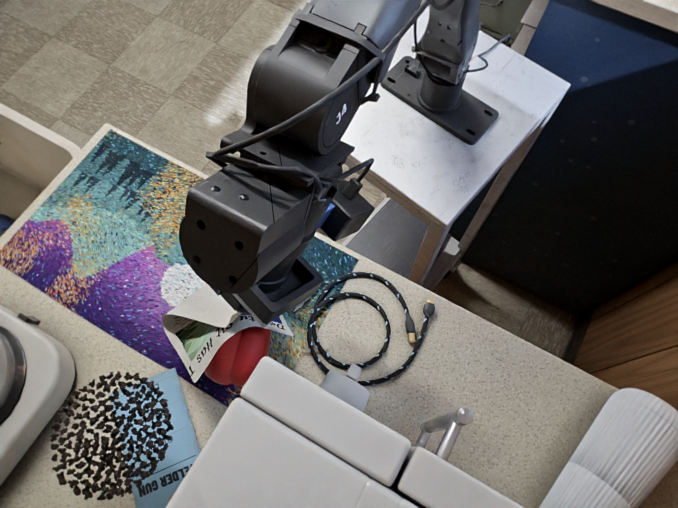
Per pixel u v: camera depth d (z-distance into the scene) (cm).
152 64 194.0
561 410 56.2
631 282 124.7
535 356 58.6
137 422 46.3
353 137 75.2
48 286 62.0
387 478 29.1
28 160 98.3
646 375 98.1
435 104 74.5
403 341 59.3
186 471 53.6
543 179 109.6
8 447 50.8
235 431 29.9
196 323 55.1
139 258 63.4
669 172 90.6
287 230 31.5
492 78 79.6
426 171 72.9
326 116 29.9
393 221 131.6
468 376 57.7
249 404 30.8
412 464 29.4
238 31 200.6
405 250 128.4
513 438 55.1
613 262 121.6
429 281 135.8
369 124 76.1
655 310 108.4
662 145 86.5
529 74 79.9
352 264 63.0
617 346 117.6
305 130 30.6
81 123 183.2
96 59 195.1
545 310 155.2
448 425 36.1
